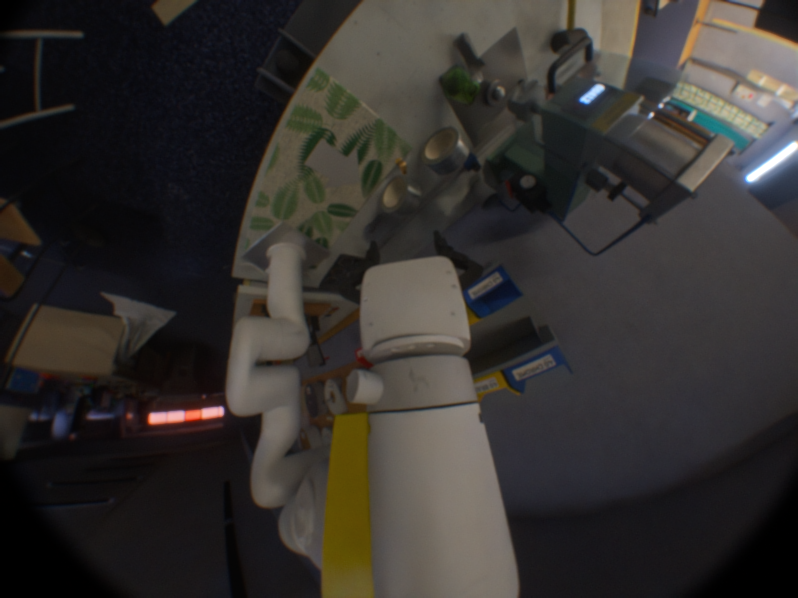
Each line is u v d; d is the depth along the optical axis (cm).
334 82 23.1
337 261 62.7
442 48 23.3
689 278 19.1
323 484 6.0
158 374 170.6
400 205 39.1
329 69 21.3
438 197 56.5
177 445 161.8
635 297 28.0
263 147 82.8
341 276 71.7
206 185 79.8
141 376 118.9
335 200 43.0
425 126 35.9
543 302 44.3
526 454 31.5
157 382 163.8
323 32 18.0
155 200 65.2
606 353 29.3
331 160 34.4
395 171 43.1
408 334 11.4
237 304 53.4
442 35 21.4
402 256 78.0
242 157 80.6
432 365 8.5
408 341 9.8
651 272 26.3
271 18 39.4
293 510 7.9
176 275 111.2
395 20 18.1
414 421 6.3
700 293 16.6
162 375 185.9
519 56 26.4
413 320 12.2
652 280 25.8
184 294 131.8
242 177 89.1
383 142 35.7
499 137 42.2
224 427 254.8
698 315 16.0
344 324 103.1
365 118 30.2
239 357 22.1
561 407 31.7
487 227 62.7
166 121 45.2
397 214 42.3
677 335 18.6
